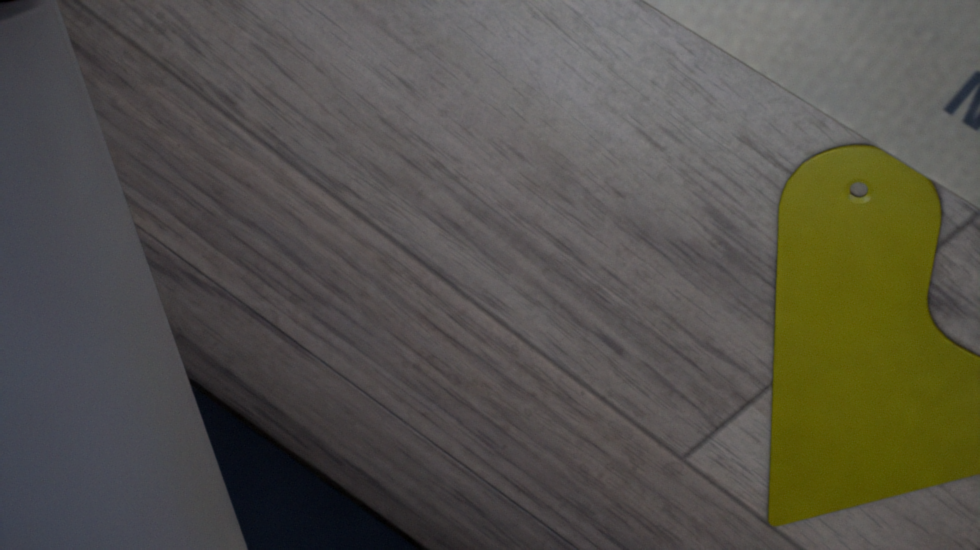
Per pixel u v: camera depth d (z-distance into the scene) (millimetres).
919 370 452
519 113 438
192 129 463
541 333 474
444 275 471
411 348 487
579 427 489
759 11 334
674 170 437
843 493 479
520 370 483
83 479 56
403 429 504
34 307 54
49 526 54
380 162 456
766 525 493
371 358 492
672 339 466
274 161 463
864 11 329
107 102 465
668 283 456
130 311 63
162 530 62
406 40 434
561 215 452
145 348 64
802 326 452
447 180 454
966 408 455
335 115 451
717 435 480
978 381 450
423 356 488
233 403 513
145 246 488
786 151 428
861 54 334
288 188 467
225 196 473
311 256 477
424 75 439
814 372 459
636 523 503
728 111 425
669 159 436
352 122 451
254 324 495
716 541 500
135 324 63
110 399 59
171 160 470
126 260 64
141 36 451
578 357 476
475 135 445
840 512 485
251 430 509
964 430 459
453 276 470
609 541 510
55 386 55
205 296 493
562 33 424
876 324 447
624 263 456
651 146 435
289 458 511
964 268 434
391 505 521
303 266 480
